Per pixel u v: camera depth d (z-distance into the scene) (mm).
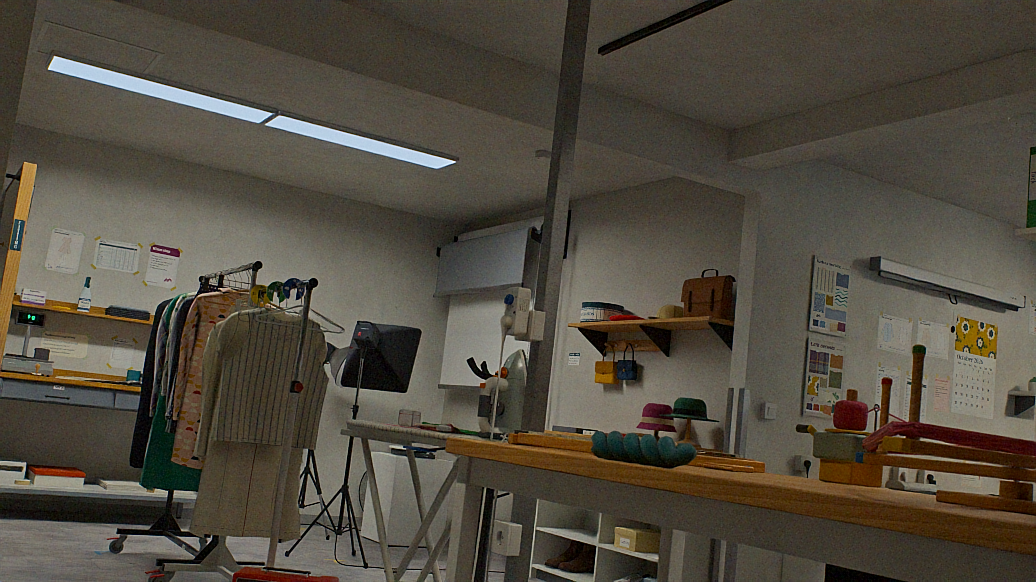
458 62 4474
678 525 1626
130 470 7164
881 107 4476
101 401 6493
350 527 6311
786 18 3877
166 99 5809
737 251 5749
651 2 3870
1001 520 1132
